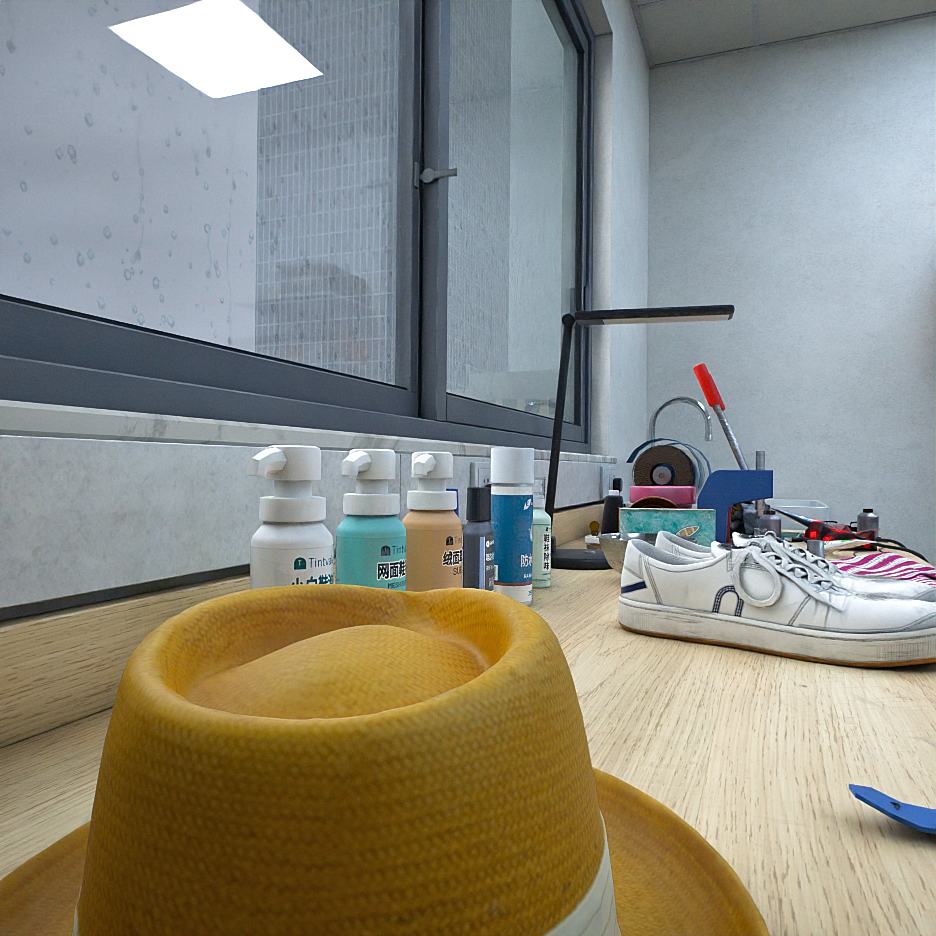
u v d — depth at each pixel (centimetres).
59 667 45.5
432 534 64.6
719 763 41.0
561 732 20.8
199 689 22.3
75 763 40.1
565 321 126.0
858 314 265.8
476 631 27.5
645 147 286.1
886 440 262.2
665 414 290.8
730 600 67.7
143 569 51.8
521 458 86.4
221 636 25.6
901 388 260.6
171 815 17.0
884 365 262.6
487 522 81.0
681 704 51.2
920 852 31.6
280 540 48.9
